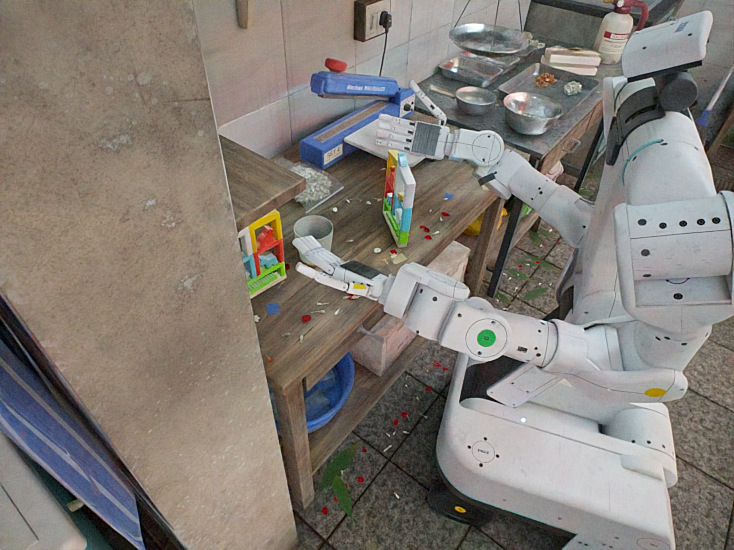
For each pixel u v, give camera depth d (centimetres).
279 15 120.3
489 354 75.3
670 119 67.4
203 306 55.4
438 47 188.6
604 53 207.2
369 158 142.6
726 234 54.9
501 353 75.3
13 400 43.0
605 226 82.0
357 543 133.4
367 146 133.2
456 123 165.7
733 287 57.2
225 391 67.3
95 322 44.4
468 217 126.0
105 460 58.2
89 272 41.5
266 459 89.0
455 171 138.8
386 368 158.6
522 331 76.9
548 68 194.0
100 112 36.0
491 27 166.9
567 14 230.8
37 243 36.7
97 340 45.5
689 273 58.8
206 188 47.7
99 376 47.7
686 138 63.5
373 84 138.6
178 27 37.8
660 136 64.7
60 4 30.9
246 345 66.3
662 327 65.4
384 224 120.2
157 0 35.6
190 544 80.2
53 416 48.7
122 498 60.8
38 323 39.8
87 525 91.3
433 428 159.2
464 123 164.5
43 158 34.3
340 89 127.6
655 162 62.4
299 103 140.7
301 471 121.8
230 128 124.5
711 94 295.1
